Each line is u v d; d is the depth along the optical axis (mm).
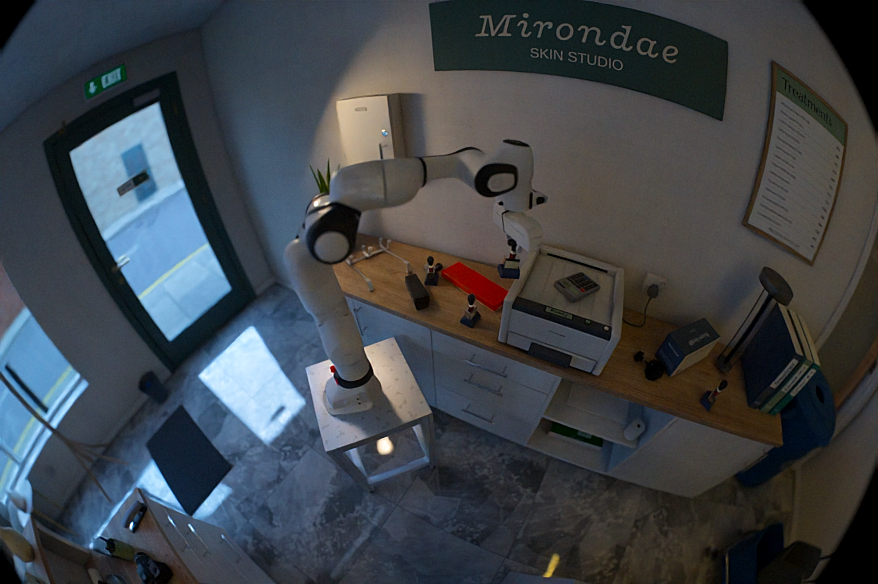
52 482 743
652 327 979
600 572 858
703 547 711
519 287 922
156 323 1793
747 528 585
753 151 443
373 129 1115
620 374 856
